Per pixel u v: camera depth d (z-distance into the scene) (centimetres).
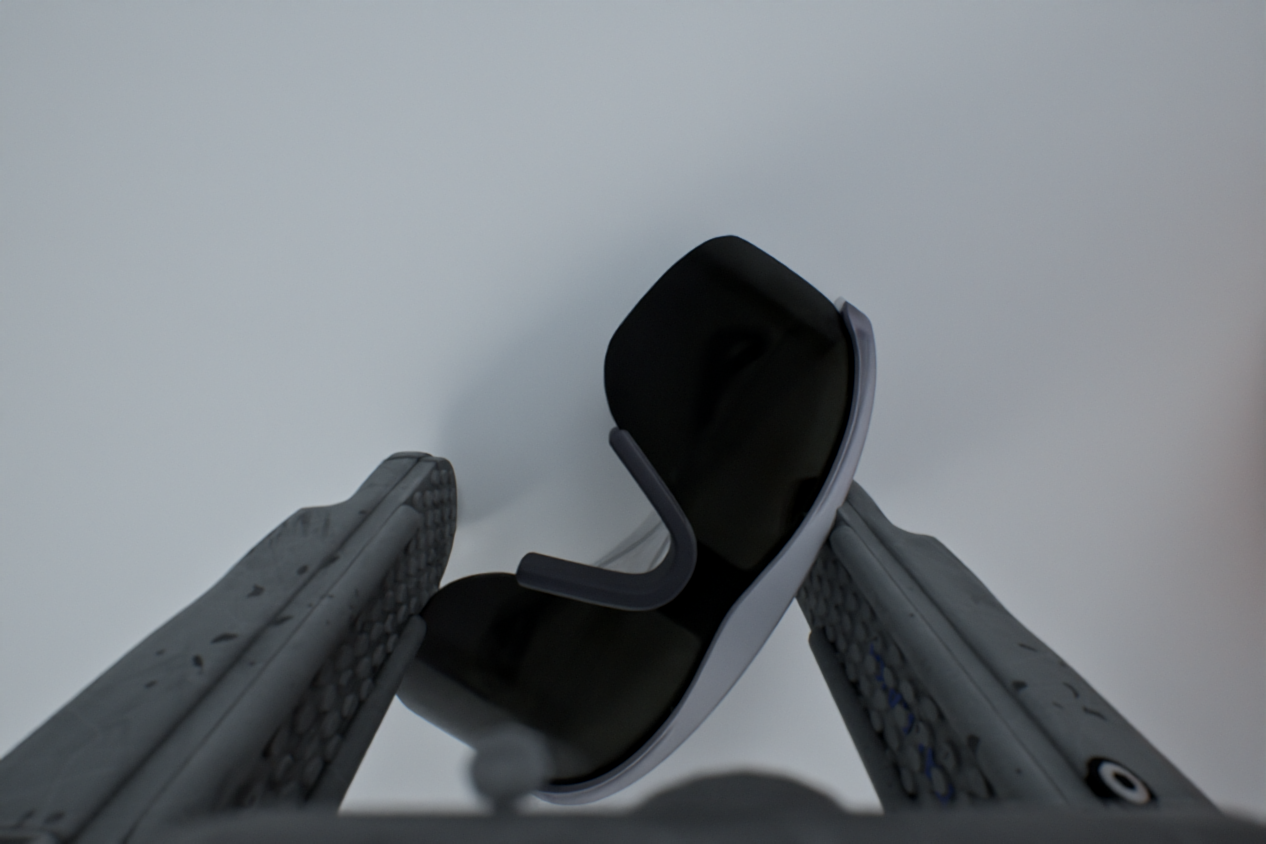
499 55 11.0
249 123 10.4
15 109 9.8
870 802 13.7
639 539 12.1
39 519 10.4
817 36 12.0
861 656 7.8
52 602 10.5
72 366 10.3
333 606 5.8
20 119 9.8
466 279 11.3
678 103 11.7
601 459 12.0
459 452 11.5
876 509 9.1
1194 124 13.7
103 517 10.5
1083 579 14.2
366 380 11.1
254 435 10.8
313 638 5.4
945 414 13.2
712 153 11.9
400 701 11.7
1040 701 5.2
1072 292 13.5
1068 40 13.0
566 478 11.9
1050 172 13.2
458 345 11.3
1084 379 13.8
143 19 10.0
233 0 10.2
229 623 5.3
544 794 11.0
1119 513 14.3
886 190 12.6
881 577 7.2
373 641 7.1
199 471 10.7
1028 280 13.3
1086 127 13.3
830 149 12.3
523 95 11.2
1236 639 15.2
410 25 10.7
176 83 10.2
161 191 10.3
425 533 9.1
